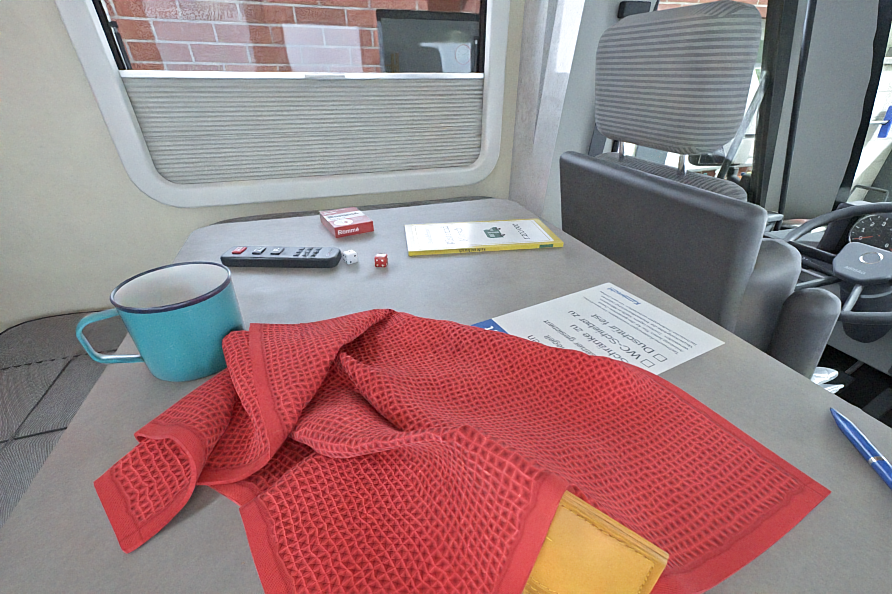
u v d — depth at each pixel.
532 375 0.342
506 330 0.421
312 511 0.243
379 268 0.550
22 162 0.928
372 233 0.666
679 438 0.296
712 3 0.518
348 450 0.243
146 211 1.046
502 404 0.319
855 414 0.323
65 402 0.785
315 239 0.642
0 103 0.873
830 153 1.367
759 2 2.752
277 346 0.335
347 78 1.044
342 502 0.251
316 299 0.476
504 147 1.268
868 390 1.436
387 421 0.296
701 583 0.212
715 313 0.617
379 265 0.552
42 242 1.011
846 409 0.328
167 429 0.272
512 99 1.204
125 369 0.367
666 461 0.279
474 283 0.513
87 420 0.315
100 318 0.321
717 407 0.328
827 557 0.230
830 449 0.294
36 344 0.948
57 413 0.761
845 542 0.238
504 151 1.275
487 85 1.141
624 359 0.380
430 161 1.221
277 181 1.089
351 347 0.380
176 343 0.331
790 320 0.574
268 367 0.314
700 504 0.252
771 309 0.603
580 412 0.318
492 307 0.462
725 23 0.495
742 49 0.505
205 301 0.331
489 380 0.336
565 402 0.326
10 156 0.917
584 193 0.835
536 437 0.279
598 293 0.490
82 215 1.009
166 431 0.268
